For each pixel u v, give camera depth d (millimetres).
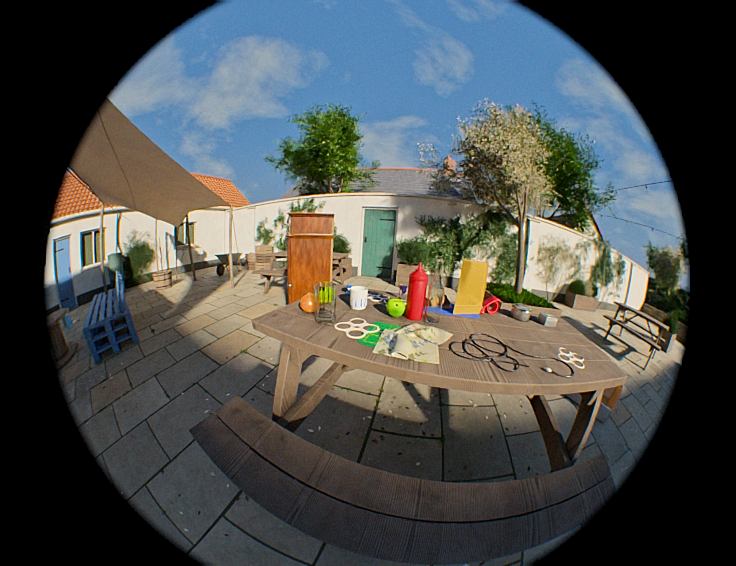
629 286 2178
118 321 1047
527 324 709
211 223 5550
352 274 5295
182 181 1433
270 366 1381
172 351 1142
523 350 495
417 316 752
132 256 2398
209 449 286
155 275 2555
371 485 314
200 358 1217
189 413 657
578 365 331
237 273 4937
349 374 1425
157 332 1308
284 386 583
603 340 1396
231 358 1357
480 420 901
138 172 740
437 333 641
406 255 4206
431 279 4777
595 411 198
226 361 1298
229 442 348
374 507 243
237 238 6173
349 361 505
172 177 1229
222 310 2307
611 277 2647
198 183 1619
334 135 4019
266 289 3275
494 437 736
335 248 4651
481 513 161
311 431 853
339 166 4807
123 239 1982
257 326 633
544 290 3914
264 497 215
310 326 649
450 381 412
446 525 158
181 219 2990
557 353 434
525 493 156
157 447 278
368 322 719
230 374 1161
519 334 615
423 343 571
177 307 2090
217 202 2740
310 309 741
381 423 962
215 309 2303
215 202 2730
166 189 1555
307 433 835
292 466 343
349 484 314
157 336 1242
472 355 494
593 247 2942
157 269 3270
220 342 1547
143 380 633
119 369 503
